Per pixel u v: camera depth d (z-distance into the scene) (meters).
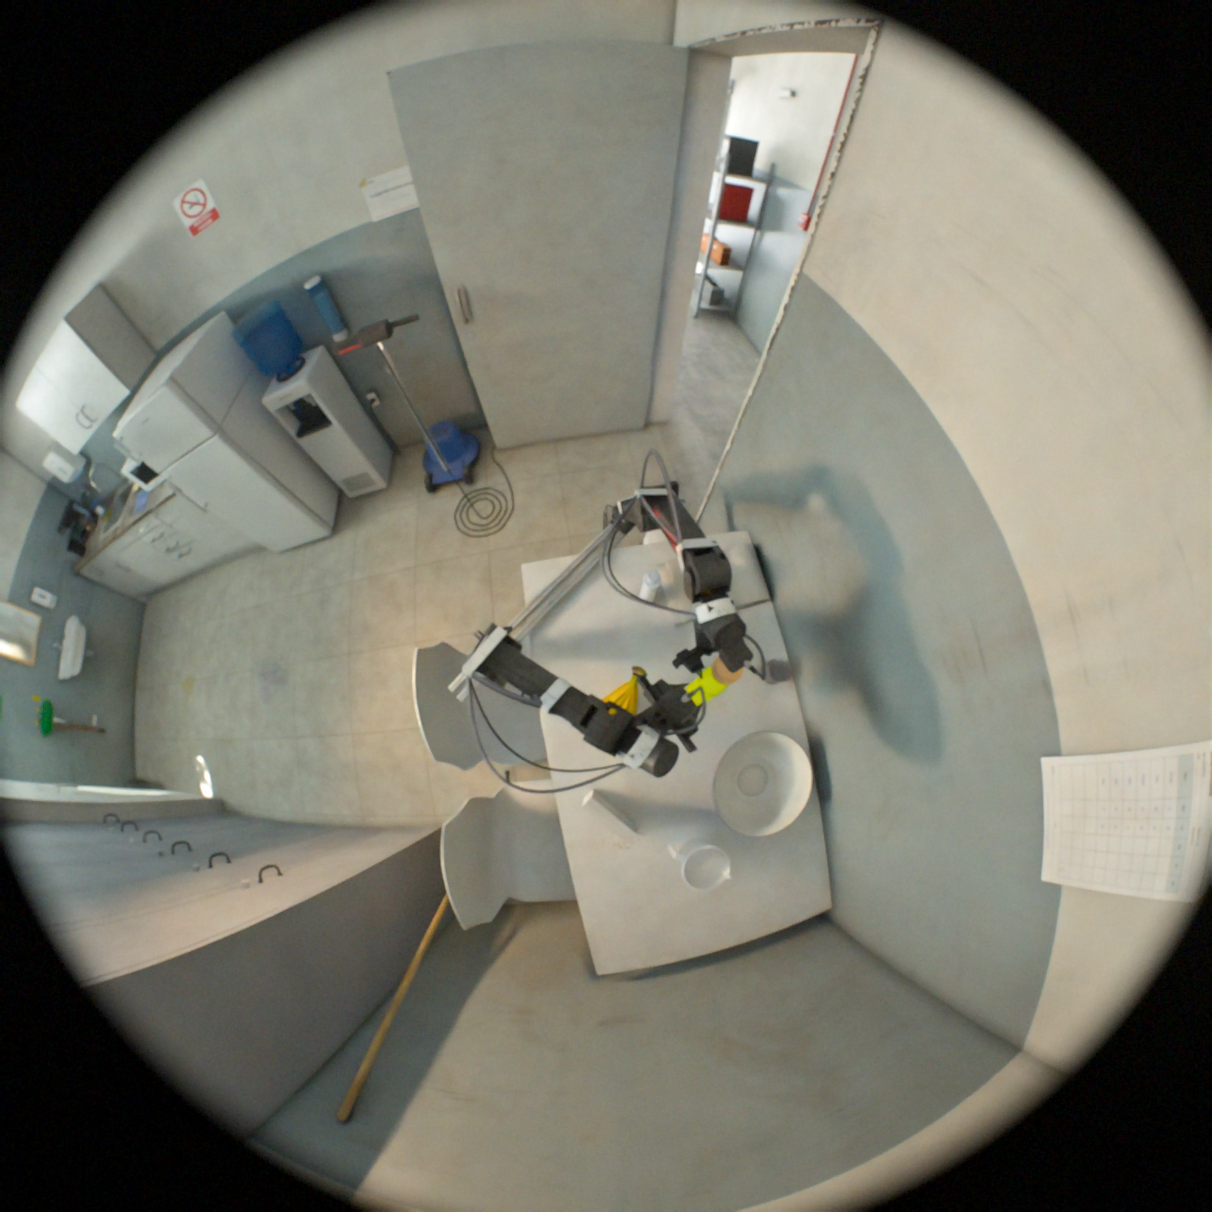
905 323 0.375
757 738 0.921
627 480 2.106
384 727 1.634
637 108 0.487
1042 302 0.147
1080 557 0.217
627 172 0.745
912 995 0.363
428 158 0.539
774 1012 0.500
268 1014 0.245
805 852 0.866
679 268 1.223
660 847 0.879
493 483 2.085
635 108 0.487
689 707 0.557
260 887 0.548
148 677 1.564
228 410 0.986
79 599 0.966
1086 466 0.182
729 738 0.976
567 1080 0.375
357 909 0.720
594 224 0.954
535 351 1.532
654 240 1.049
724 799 0.886
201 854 0.625
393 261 1.025
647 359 1.697
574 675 1.023
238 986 0.232
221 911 0.360
